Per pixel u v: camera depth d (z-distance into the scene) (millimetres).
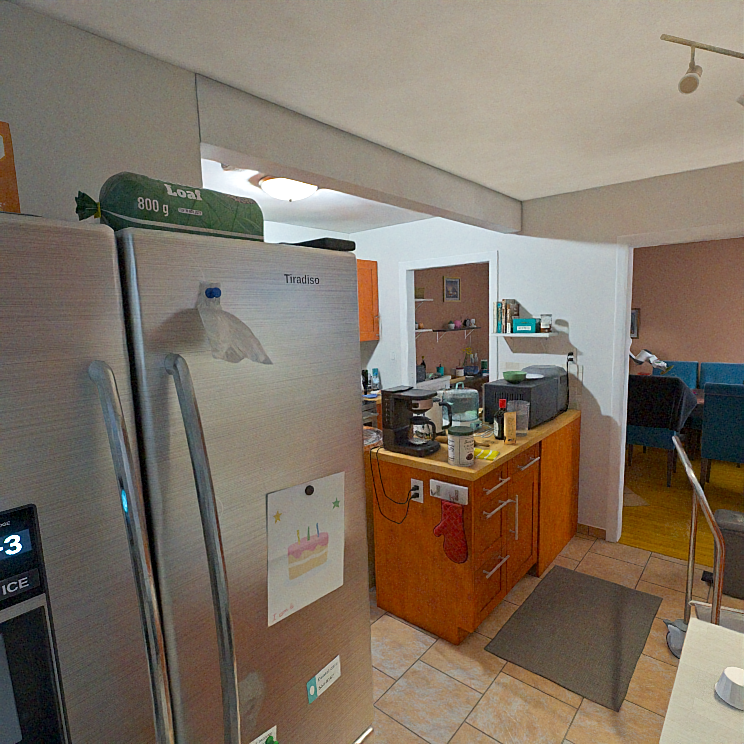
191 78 1453
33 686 636
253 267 744
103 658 605
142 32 1239
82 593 581
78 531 573
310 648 896
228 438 729
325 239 872
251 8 1160
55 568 556
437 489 2219
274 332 784
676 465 4535
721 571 1526
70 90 1207
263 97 1639
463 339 6305
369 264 4212
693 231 2725
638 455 5103
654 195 2842
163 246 632
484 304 6705
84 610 584
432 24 1252
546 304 3353
